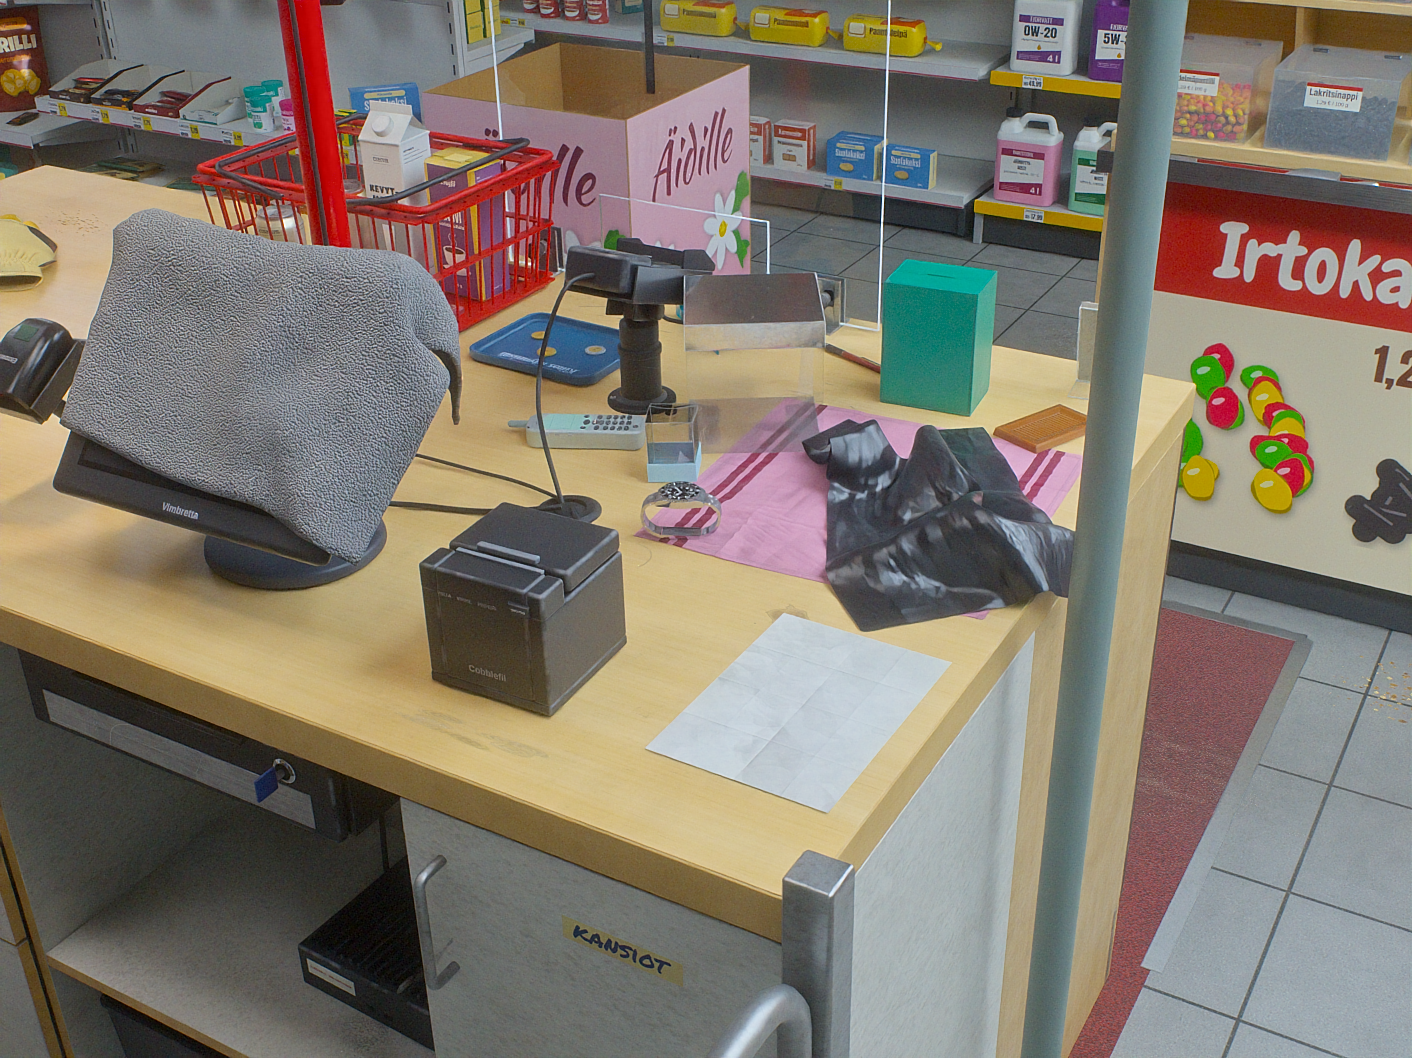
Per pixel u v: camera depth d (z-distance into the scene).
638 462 1.789
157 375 1.519
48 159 4.962
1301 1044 2.244
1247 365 3.028
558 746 1.340
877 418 1.873
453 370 1.486
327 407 1.429
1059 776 1.509
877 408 1.899
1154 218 1.243
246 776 1.503
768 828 1.245
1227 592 3.276
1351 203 2.733
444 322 1.443
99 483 1.524
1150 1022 2.284
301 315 1.459
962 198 5.070
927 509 1.626
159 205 2.619
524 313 2.180
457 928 1.403
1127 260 1.258
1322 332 2.931
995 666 1.469
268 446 1.435
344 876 1.984
